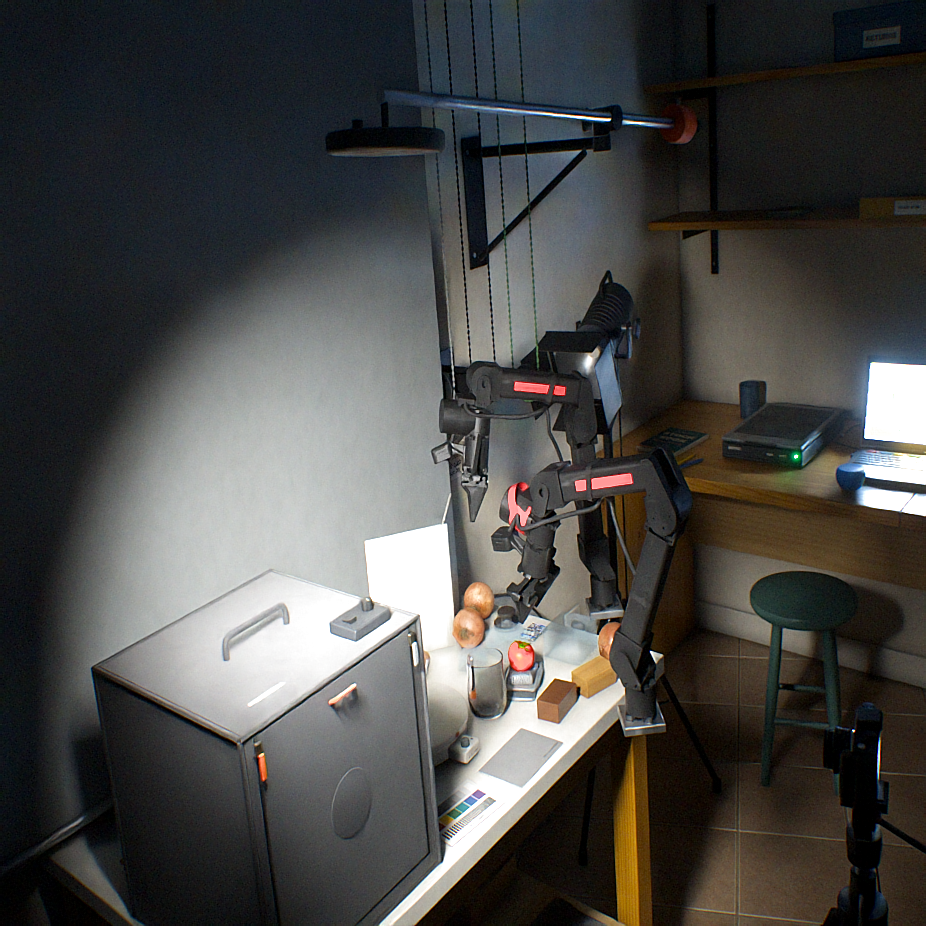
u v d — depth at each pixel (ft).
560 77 9.685
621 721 6.369
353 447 7.285
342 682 4.682
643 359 11.417
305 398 6.885
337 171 6.931
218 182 6.180
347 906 4.840
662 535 5.842
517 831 6.148
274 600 5.428
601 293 8.762
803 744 10.356
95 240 5.581
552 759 6.143
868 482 9.155
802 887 8.557
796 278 11.016
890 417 9.687
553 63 9.576
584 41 9.947
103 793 5.927
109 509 5.794
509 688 6.815
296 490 6.894
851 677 11.380
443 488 8.118
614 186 10.615
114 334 5.722
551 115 7.082
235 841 4.424
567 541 10.506
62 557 5.593
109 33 5.539
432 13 8.216
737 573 12.302
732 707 11.102
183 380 6.108
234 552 6.525
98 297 5.625
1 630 5.357
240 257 6.358
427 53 8.211
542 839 9.476
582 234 10.221
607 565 7.590
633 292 11.113
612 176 10.567
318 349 6.938
